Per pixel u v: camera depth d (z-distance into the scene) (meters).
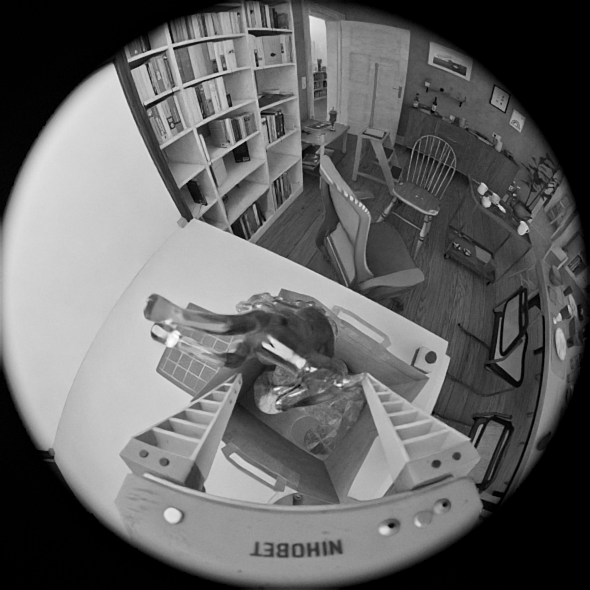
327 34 1.362
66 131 0.237
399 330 0.676
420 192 1.485
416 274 0.867
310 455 0.502
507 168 1.523
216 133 0.978
